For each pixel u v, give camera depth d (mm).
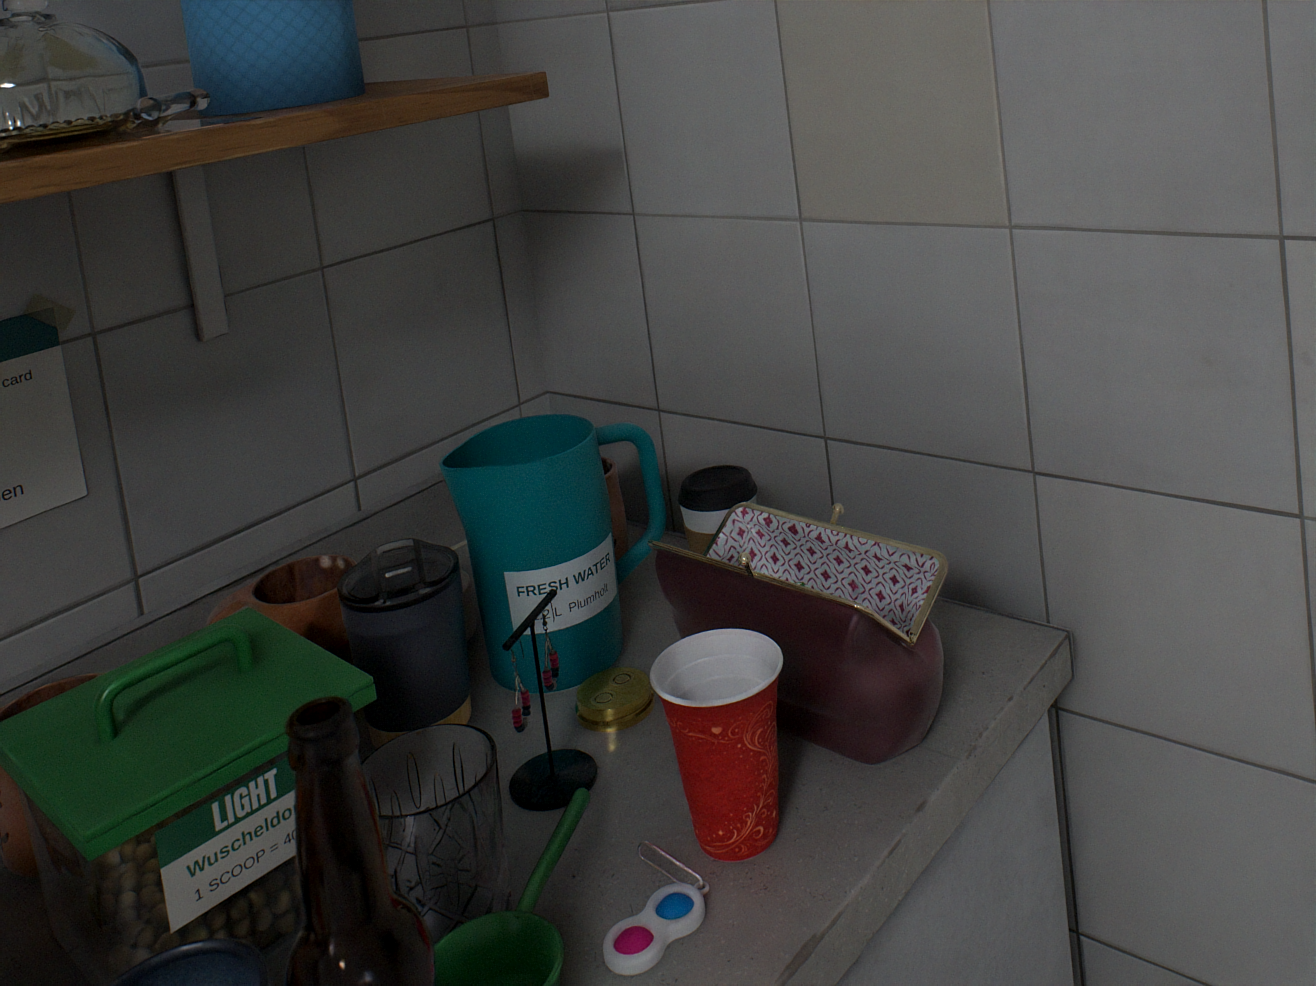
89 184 703
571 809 722
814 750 811
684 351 1178
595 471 933
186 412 997
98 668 918
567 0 1201
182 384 995
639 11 1146
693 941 660
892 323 1027
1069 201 915
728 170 1110
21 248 903
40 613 906
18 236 902
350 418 1117
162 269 985
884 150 1006
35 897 754
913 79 979
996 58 933
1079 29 889
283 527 1062
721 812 708
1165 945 961
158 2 989
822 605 780
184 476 994
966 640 921
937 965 789
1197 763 922
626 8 1155
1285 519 854
